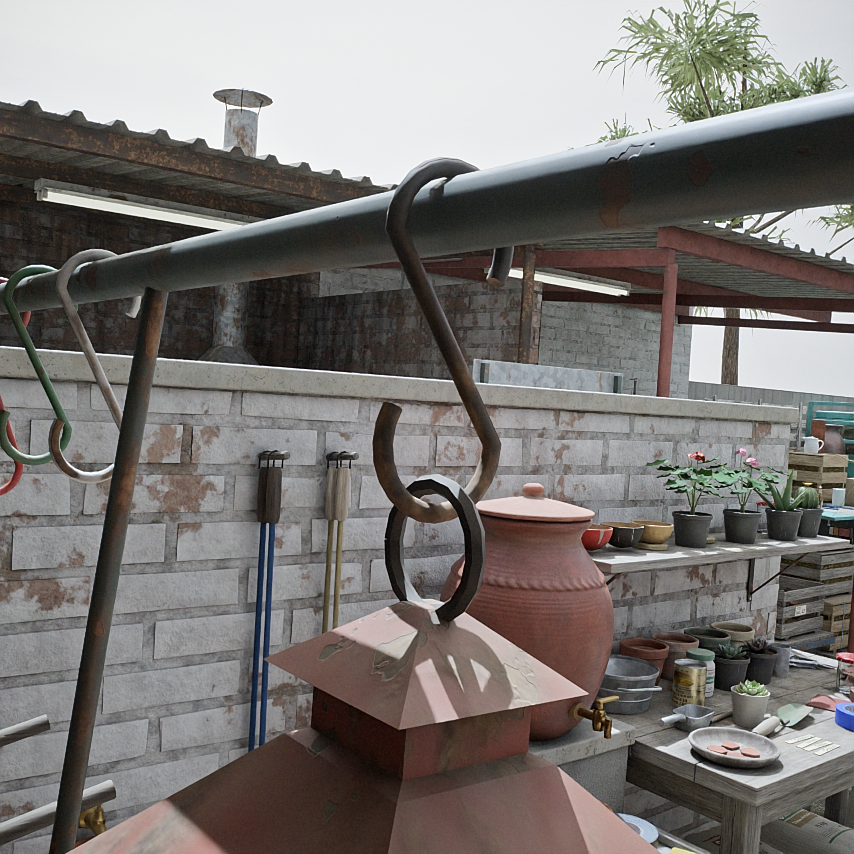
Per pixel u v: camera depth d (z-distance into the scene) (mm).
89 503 1676
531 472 2366
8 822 479
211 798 203
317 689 206
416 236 201
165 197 4525
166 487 1764
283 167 3669
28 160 4122
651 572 2691
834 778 2152
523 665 198
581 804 197
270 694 1937
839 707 2292
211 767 1862
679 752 2034
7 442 429
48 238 5420
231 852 187
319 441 1973
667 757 2028
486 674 191
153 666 1775
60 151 3841
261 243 252
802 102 134
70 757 316
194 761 1838
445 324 199
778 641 5454
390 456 193
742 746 2072
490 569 1918
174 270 299
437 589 2199
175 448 1770
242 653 1891
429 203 196
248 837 188
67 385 1639
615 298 7159
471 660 192
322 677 193
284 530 1929
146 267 315
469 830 179
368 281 6825
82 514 1674
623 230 167
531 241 184
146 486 1740
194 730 1831
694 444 2776
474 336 5049
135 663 1753
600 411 2511
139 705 1758
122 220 5679
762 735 2127
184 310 5968
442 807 179
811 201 135
